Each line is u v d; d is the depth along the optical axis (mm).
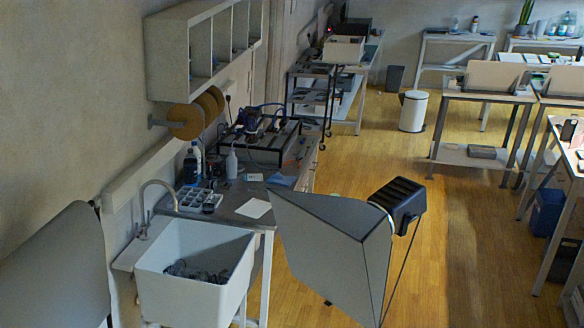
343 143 6367
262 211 3140
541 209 4381
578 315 3464
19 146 1994
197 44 3016
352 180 5531
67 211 1985
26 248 1779
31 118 2030
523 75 4955
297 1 5935
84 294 2044
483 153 5348
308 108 6968
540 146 4396
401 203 1753
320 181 5538
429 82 7993
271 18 5474
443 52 7741
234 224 3099
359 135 6561
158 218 3201
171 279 2713
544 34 7205
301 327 3666
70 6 2132
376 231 1608
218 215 3121
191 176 3371
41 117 2085
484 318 3676
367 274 1566
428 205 5032
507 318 3668
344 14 7413
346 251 1583
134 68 2715
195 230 3185
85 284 2037
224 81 4075
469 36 7270
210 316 2749
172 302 2797
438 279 4065
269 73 5746
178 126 2930
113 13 2438
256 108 4150
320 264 1779
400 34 7834
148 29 2714
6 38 1831
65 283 1898
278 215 1831
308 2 6510
